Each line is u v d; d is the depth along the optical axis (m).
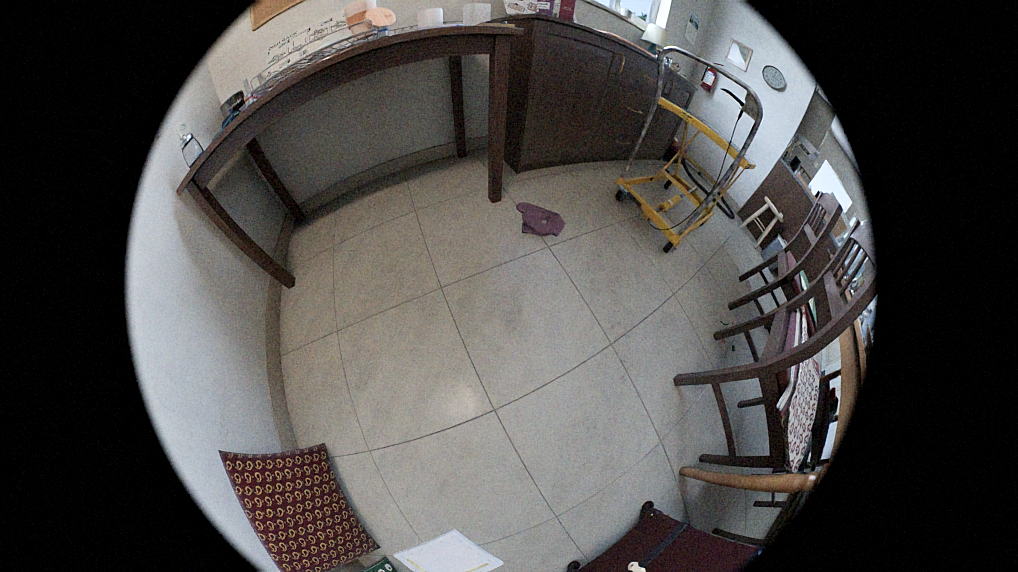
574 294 0.758
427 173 1.080
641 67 0.582
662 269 0.837
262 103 0.154
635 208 1.027
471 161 1.143
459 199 0.971
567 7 0.317
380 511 0.355
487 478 0.463
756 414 0.440
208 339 0.206
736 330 0.543
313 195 0.895
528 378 0.618
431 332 0.673
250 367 0.371
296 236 0.861
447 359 0.635
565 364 0.640
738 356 0.619
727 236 1.048
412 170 1.099
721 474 0.231
